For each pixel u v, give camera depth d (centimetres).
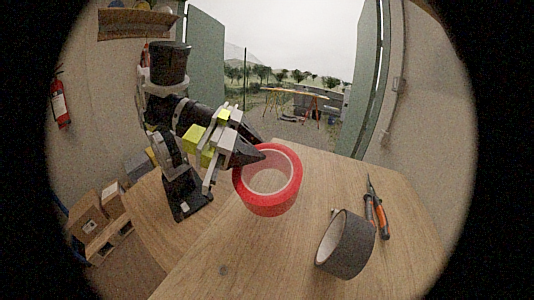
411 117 25.6
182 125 13.9
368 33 59.3
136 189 24.1
